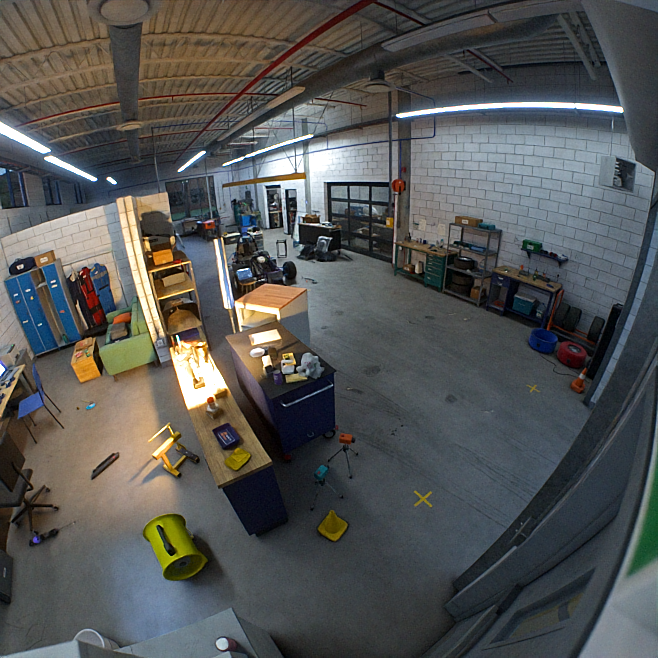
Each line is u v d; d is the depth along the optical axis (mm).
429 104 5450
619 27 326
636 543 108
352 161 8263
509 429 2905
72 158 7985
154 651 695
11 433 2656
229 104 5081
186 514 2174
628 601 77
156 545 1591
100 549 1706
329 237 9123
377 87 3151
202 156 11152
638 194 2836
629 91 650
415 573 1723
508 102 3306
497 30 1630
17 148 4053
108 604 1308
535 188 4368
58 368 4145
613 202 3250
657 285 474
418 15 2518
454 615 1362
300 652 1241
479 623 751
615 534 212
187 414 3334
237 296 6699
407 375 3927
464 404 3346
